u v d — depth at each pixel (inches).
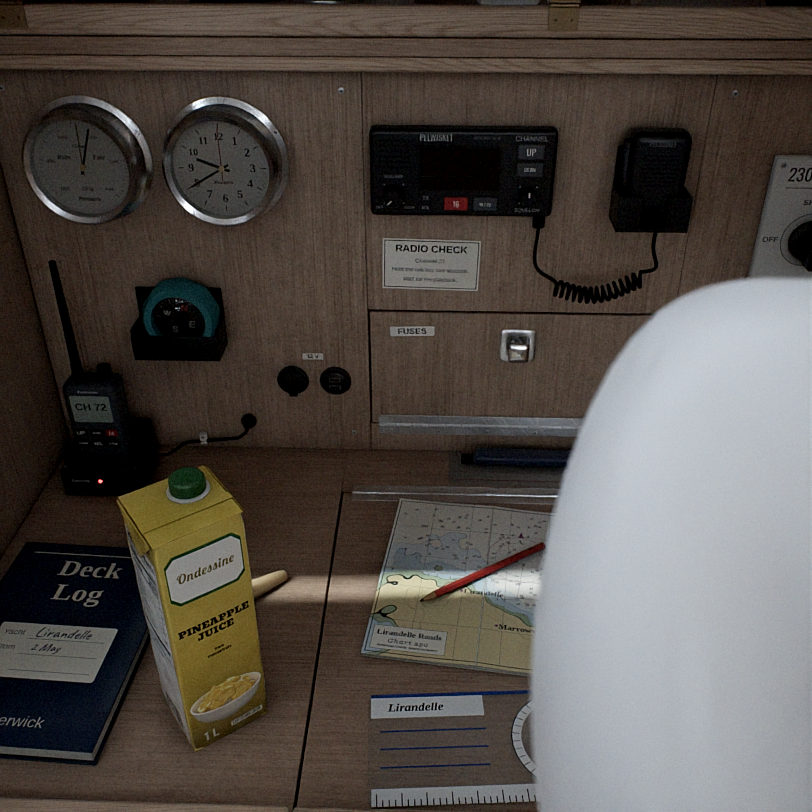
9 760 27.78
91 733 27.80
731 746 5.19
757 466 5.66
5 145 34.72
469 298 37.65
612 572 5.63
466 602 33.21
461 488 39.49
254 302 38.08
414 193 34.42
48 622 31.78
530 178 33.95
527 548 35.80
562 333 38.37
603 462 6.08
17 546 36.27
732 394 5.90
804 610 5.58
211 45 31.33
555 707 5.84
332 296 37.81
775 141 33.68
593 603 5.66
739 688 5.28
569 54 31.11
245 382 40.29
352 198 35.43
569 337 38.46
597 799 5.45
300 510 38.23
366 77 32.89
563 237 36.03
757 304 6.44
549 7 30.36
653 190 33.45
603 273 36.83
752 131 33.50
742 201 34.98
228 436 41.96
